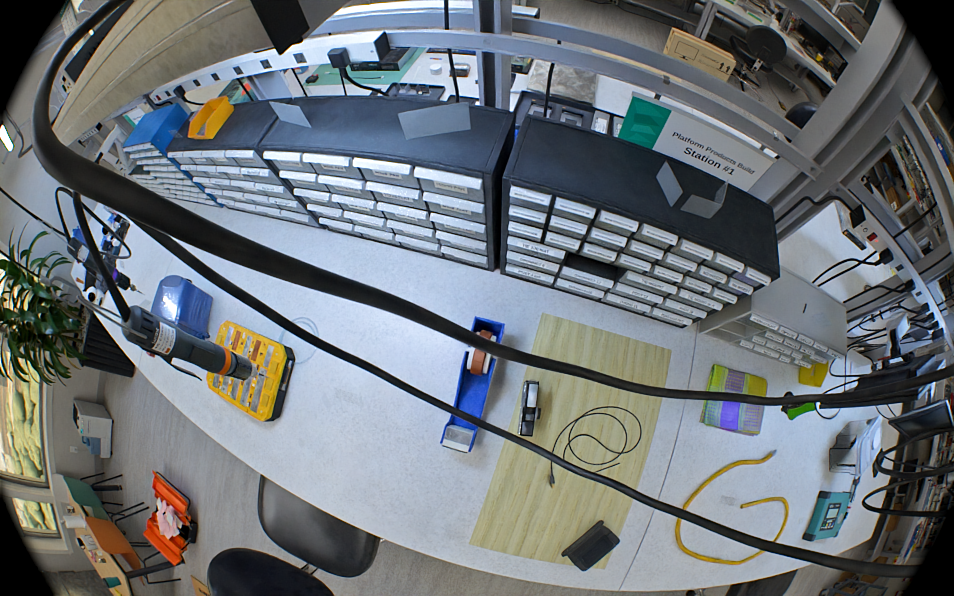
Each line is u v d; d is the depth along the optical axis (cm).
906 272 25.7
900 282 35.0
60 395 102.2
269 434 77.8
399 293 86.9
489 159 50.0
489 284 86.4
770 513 62.1
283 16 6.3
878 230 27.5
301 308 87.3
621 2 268.1
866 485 53.1
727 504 65.8
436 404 34.4
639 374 78.2
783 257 84.7
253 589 54.7
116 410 160.1
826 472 61.6
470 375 78.8
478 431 76.8
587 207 48.3
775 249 43.7
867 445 45.9
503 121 52.2
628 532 67.1
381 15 43.6
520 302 84.8
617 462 72.7
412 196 59.7
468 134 51.6
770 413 71.6
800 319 55.4
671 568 62.1
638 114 44.8
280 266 9.7
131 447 151.3
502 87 50.0
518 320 83.6
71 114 8.2
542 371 79.9
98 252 12.4
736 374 74.4
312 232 93.7
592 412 76.5
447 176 51.1
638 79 38.1
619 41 38.4
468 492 72.8
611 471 72.1
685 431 73.3
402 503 72.5
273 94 62.2
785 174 40.0
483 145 50.8
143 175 84.6
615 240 53.0
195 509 140.9
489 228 65.3
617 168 48.5
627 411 75.7
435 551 68.6
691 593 113.1
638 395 76.8
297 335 25.2
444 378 80.6
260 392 75.0
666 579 61.1
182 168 70.0
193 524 132.0
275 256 9.5
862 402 32.7
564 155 49.4
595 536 66.2
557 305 84.2
